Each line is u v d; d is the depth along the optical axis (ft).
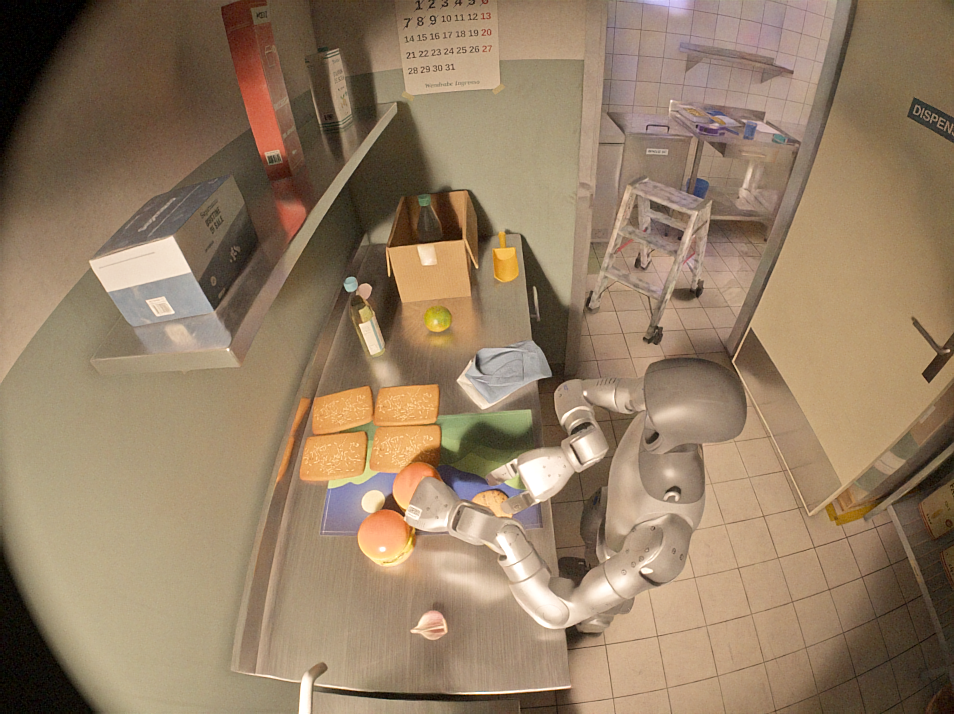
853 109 3.635
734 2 7.563
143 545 1.353
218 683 1.547
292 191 2.082
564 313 6.218
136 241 1.100
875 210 3.690
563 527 5.357
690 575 4.818
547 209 4.953
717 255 9.948
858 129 3.650
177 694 1.228
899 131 3.084
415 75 3.650
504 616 2.167
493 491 2.695
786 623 4.225
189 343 1.232
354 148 2.531
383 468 2.798
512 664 1.972
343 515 2.573
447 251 3.768
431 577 2.321
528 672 1.941
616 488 2.116
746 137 8.445
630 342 7.784
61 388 1.032
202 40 1.685
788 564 4.778
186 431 1.814
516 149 4.369
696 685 3.842
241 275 1.511
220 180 1.407
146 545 1.372
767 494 5.547
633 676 3.988
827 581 4.527
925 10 2.197
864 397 4.174
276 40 2.528
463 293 4.145
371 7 3.097
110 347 1.224
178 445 1.736
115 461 1.287
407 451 2.901
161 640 1.274
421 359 3.583
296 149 2.257
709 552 5.016
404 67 3.575
